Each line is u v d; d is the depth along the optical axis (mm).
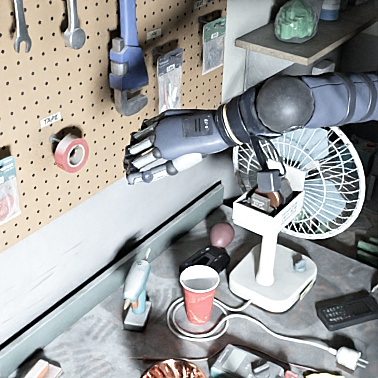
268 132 788
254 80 1610
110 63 1128
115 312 1331
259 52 1482
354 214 1261
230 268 1464
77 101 1091
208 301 1269
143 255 1435
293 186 1267
